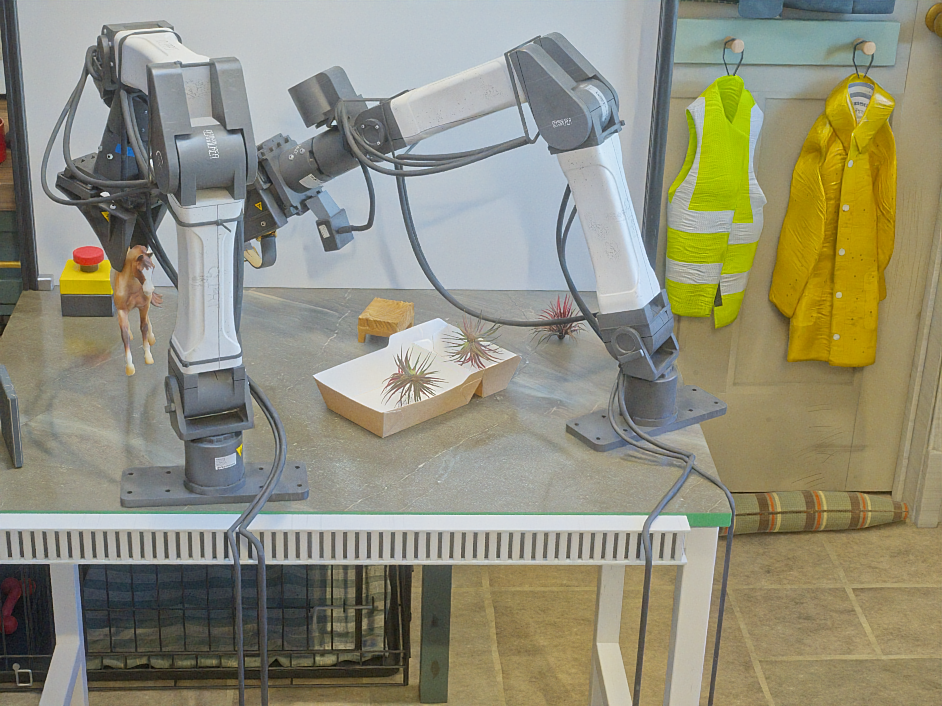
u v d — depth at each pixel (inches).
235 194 66.26
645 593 70.76
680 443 77.84
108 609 106.25
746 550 127.61
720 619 76.09
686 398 81.09
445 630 107.07
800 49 118.55
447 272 92.53
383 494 72.76
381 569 121.93
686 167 120.99
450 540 71.02
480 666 113.27
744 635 117.60
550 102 73.84
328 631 114.73
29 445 75.59
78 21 85.60
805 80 120.22
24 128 87.08
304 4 85.81
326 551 70.80
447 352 84.72
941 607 121.55
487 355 82.98
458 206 90.91
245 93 65.87
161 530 69.92
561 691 111.10
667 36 79.46
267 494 69.54
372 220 82.23
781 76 119.97
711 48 118.07
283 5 85.77
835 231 122.61
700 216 120.47
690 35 117.57
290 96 87.83
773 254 126.41
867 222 120.94
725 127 118.15
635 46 87.62
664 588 122.59
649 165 89.66
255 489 71.96
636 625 118.21
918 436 130.55
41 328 86.69
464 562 71.33
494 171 90.16
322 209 83.15
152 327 87.25
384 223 91.11
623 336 76.80
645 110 89.13
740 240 122.12
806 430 132.54
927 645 117.23
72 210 89.90
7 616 113.48
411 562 71.20
